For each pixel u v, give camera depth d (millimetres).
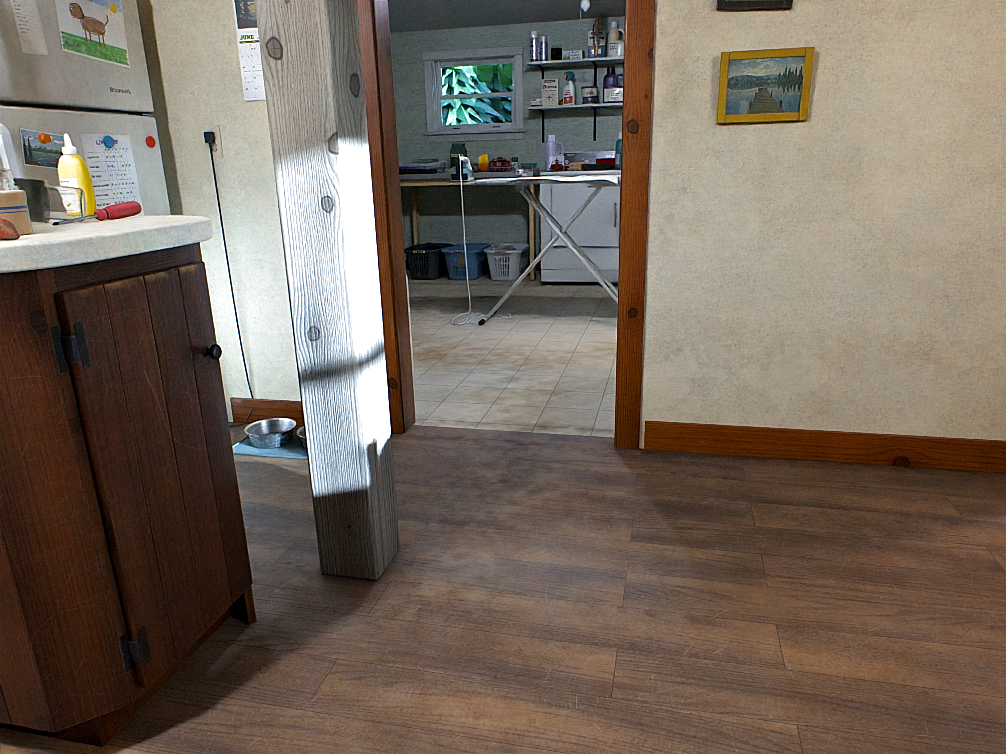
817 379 2360
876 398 2335
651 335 2443
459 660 1505
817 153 2161
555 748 1274
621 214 2330
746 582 1752
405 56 6427
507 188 6571
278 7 1424
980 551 1860
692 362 2439
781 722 1318
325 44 1424
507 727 1324
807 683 1414
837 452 2403
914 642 1523
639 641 1549
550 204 5749
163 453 1285
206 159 2627
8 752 1296
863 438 2370
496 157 6510
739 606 1660
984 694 1373
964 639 1528
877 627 1574
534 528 2035
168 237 1238
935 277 2188
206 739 1314
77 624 1182
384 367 1772
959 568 1787
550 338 4189
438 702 1389
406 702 1391
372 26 2333
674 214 2308
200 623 1412
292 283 1600
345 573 1811
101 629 1205
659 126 2240
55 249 1025
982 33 1979
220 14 2453
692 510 2115
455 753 1268
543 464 2461
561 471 2402
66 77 2139
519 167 6472
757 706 1358
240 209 2656
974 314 2194
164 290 1268
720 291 2347
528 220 6615
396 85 6522
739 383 2423
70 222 1338
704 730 1305
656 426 2522
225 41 2478
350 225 1549
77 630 1185
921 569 1787
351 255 1561
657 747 1270
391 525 1867
